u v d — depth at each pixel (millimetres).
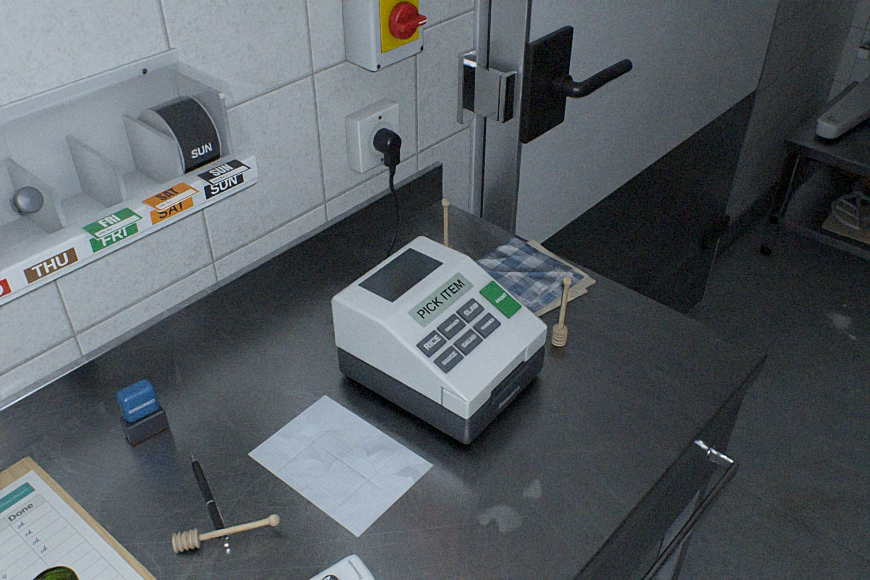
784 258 2807
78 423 1003
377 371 1004
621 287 1215
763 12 1954
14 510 895
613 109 1580
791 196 2820
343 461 955
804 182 3205
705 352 1103
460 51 1303
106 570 837
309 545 866
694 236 2256
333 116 1151
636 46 1544
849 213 2695
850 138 2559
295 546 866
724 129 2082
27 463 948
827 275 2731
